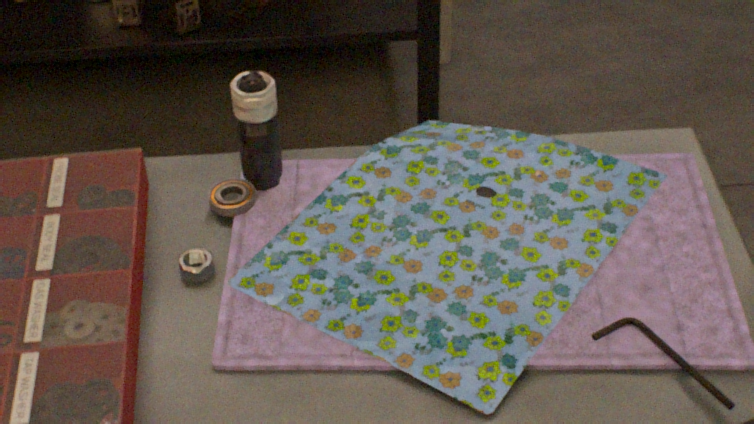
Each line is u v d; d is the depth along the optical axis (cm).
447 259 68.7
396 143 77.9
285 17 219.0
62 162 73.2
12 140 235.0
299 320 65.6
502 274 67.5
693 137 77.4
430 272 67.9
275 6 222.2
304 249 69.9
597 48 250.8
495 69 246.5
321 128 233.3
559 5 265.0
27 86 249.8
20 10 225.5
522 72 245.2
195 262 70.0
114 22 220.4
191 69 251.9
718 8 260.9
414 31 213.9
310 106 239.3
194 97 243.7
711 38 251.7
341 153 77.8
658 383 61.4
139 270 68.2
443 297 66.3
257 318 65.8
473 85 242.3
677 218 70.7
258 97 69.3
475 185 73.7
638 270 67.4
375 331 64.4
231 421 60.8
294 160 76.8
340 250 69.7
